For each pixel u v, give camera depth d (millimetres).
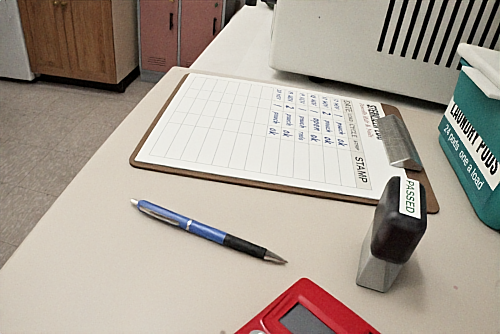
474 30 461
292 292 239
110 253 266
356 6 476
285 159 377
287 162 374
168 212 294
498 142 316
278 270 273
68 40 2086
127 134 393
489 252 306
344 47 514
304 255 287
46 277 240
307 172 364
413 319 246
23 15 2025
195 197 327
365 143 421
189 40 2269
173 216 292
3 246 1278
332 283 267
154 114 432
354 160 390
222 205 322
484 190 328
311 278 269
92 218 291
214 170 351
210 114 433
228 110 445
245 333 214
